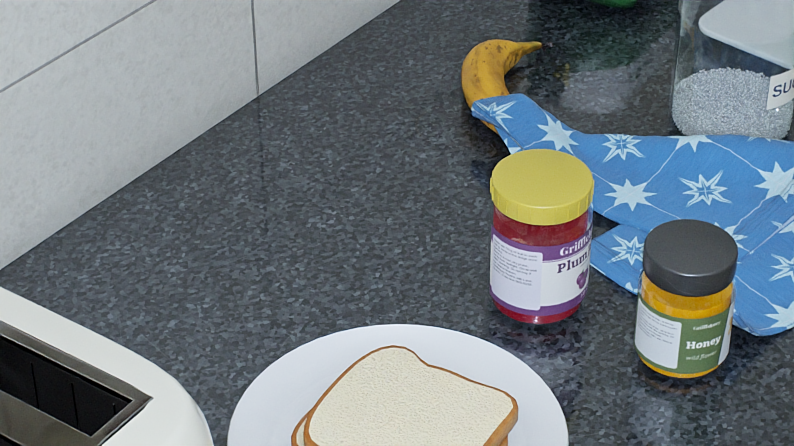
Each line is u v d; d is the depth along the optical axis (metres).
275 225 1.397
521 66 1.570
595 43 1.598
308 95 1.537
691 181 1.423
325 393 1.204
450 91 1.540
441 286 1.339
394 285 1.340
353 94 1.538
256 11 1.492
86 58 1.348
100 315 1.316
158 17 1.396
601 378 1.260
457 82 1.551
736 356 1.277
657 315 1.228
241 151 1.474
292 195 1.427
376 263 1.361
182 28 1.424
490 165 1.457
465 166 1.456
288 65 1.555
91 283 1.344
